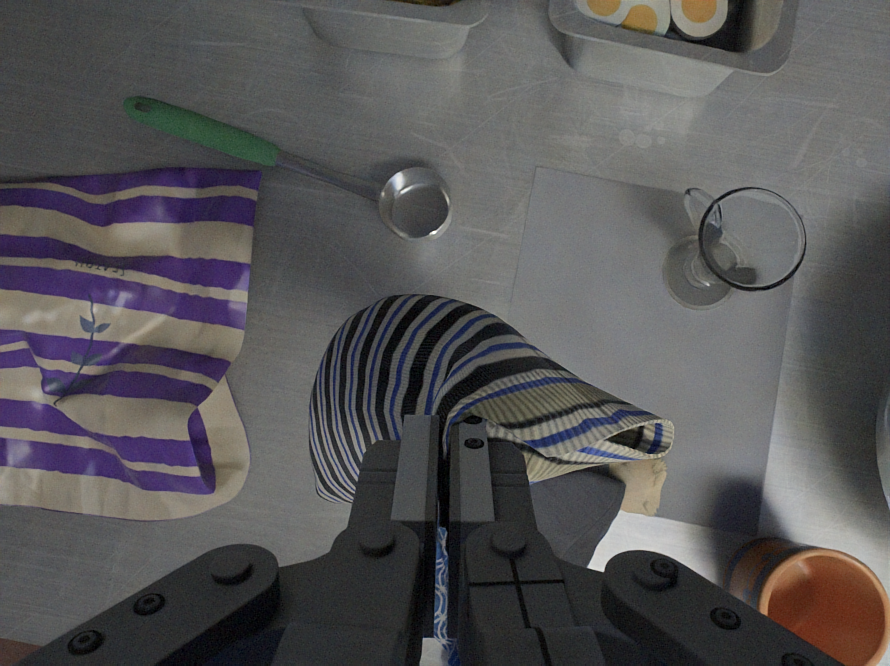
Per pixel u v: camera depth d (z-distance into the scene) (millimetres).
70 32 618
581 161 605
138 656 79
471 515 107
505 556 96
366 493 118
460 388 142
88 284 547
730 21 583
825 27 617
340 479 219
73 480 575
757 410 582
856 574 498
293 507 576
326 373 206
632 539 573
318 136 608
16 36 618
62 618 568
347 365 191
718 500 575
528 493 120
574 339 588
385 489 120
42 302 529
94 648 79
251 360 588
